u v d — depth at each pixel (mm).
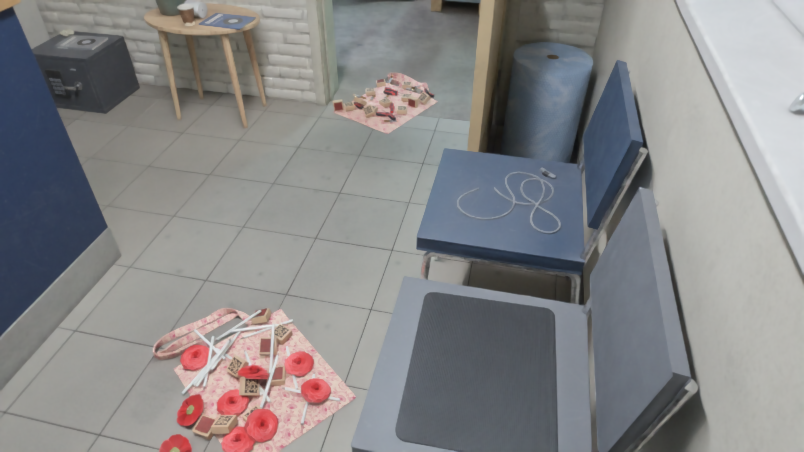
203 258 2057
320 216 2251
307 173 2485
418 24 3905
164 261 2043
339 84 3171
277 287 1946
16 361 1660
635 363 813
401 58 3454
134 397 1606
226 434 1498
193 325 1803
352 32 3783
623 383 836
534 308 1227
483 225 1451
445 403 1044
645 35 1474
